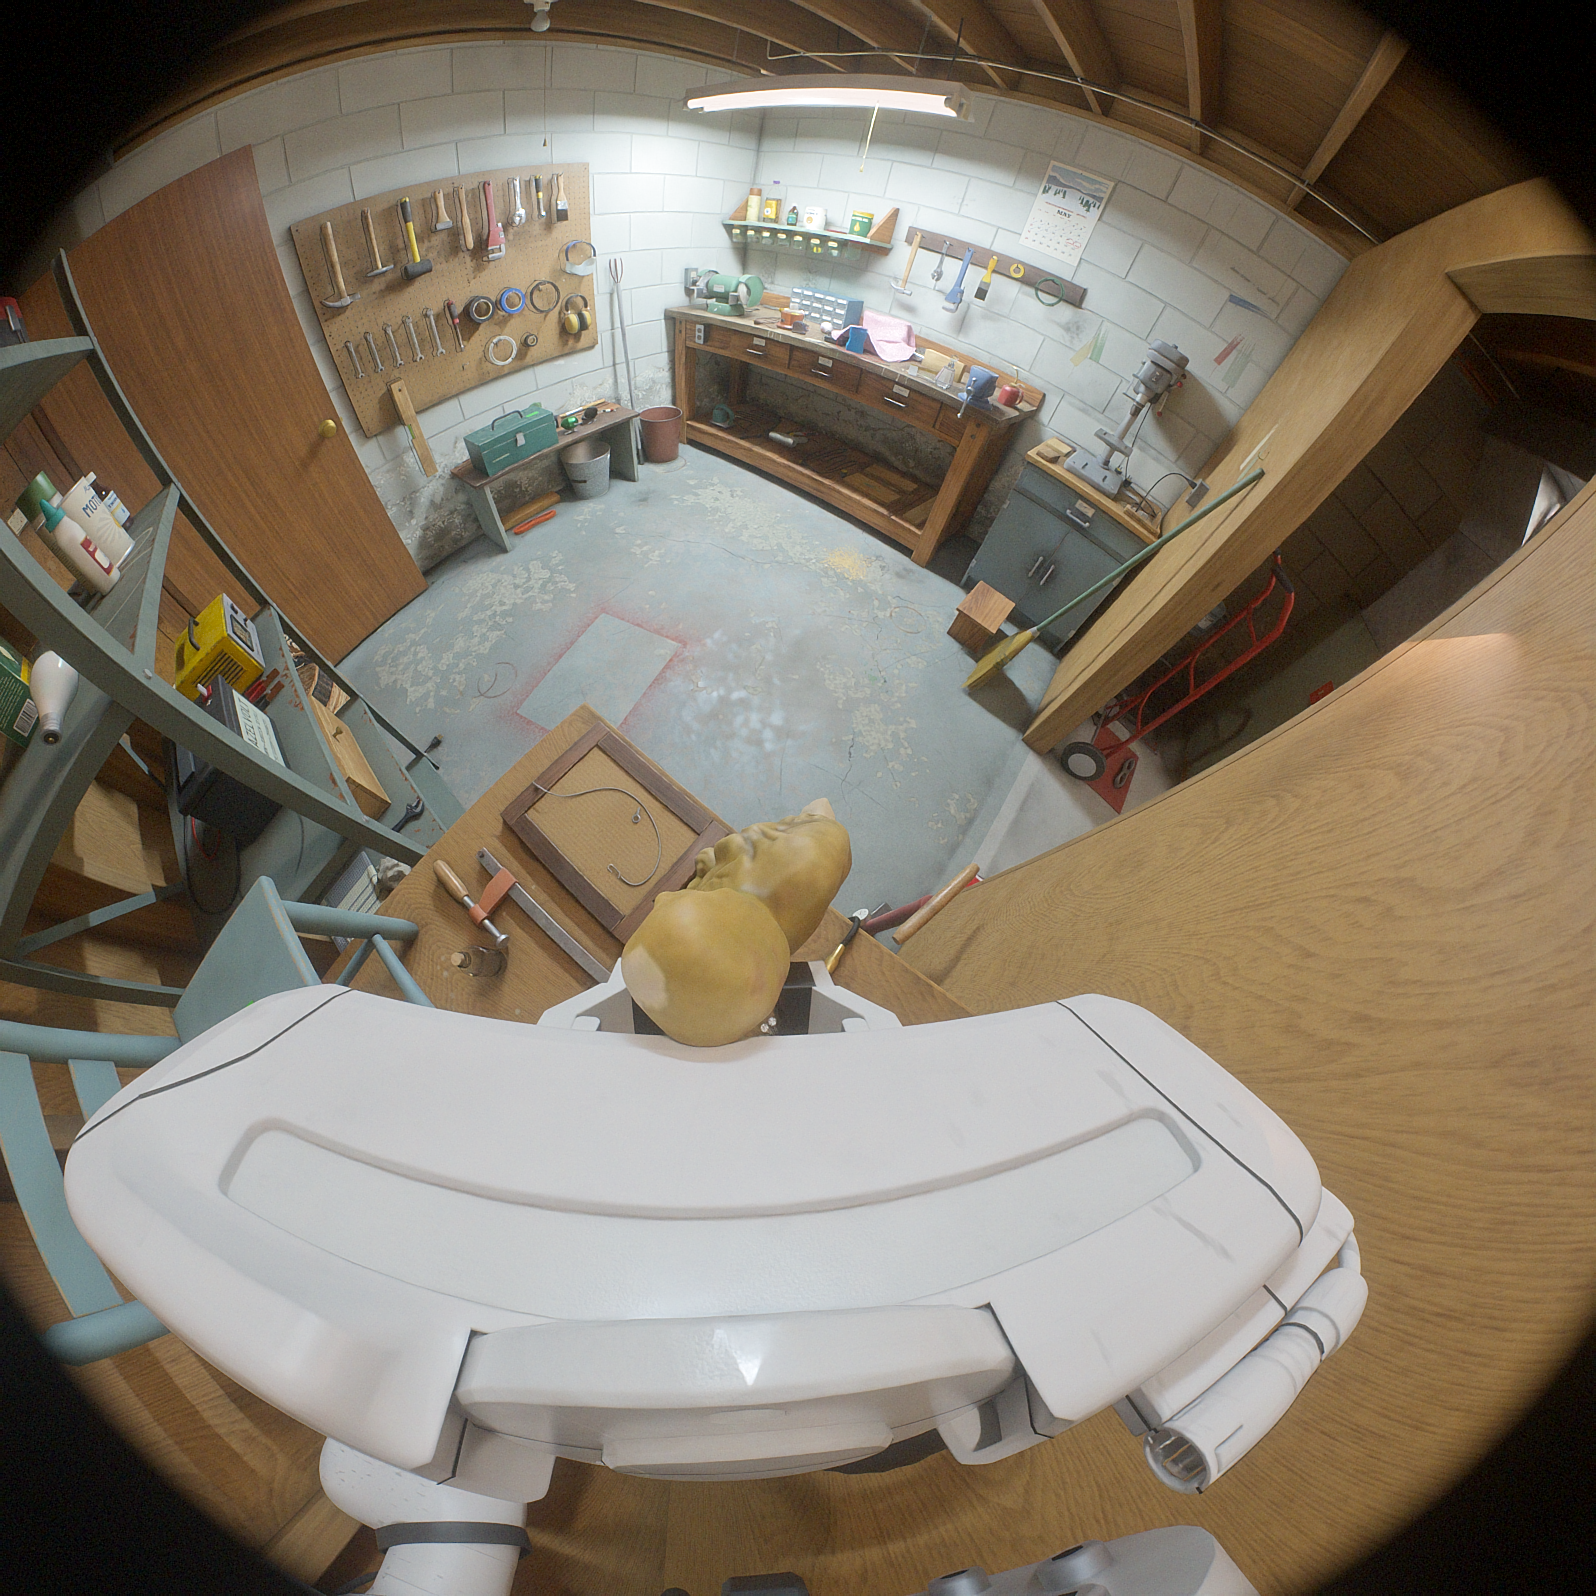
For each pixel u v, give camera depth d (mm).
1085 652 1627
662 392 2040
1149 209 601
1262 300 617
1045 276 1064
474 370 1144
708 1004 69
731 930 78
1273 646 1570
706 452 2351
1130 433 1413
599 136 577
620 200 911
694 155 865
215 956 183
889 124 709
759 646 1735
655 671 1610
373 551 1237
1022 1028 80
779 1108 59
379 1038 51
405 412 1014
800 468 2107
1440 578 576
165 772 342
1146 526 1335
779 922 113
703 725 1550
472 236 673
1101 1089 59
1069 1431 77
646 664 1616
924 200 1002
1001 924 817
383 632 1473
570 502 1977
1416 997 111
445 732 1357
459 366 1078
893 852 1476
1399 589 780
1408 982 121
